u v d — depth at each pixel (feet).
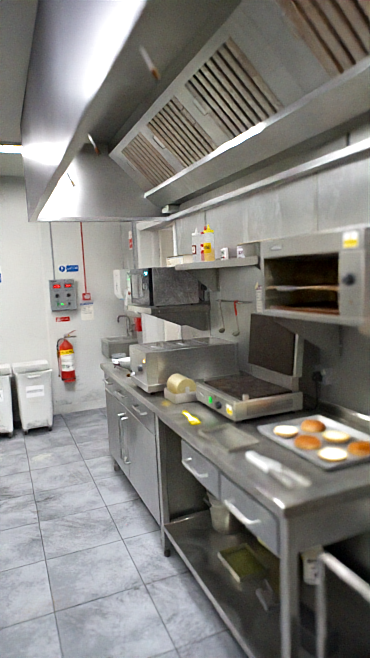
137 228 15.931
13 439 15.328
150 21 2.677
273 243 6.142
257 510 5.063
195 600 7.376
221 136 7.987
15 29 6.955
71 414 17.855
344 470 5.136
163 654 6.356
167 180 10.816
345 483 4.827
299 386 7.990
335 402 7.148
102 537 9.292
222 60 6.476
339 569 3.727
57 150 5.781
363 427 6.460
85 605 7.381
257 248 7.298
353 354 6.688
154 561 8.432
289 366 7.162
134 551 8.768
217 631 6.718
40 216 11.509
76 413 17.957
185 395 8.118
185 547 7.711
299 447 5.779
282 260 6.216
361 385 6.592
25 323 17.211
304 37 5.294
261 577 6.868
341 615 6.045
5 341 17.001
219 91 7.053
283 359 7.314
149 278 10.751
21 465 13.127
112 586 7.804
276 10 5.258
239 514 5.191
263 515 4.949
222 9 5.887
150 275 10.754
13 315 17.025
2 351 16.992
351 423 6.660
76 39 4.118
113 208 12.182
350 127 6.106
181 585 7.747
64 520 10.017
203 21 6.333
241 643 5.749
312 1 4.914
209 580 6.855
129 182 12.282
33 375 15.291
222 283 10.377
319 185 7.053
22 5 6.359
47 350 17.602
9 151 12.590
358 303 4.786
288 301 6.627
